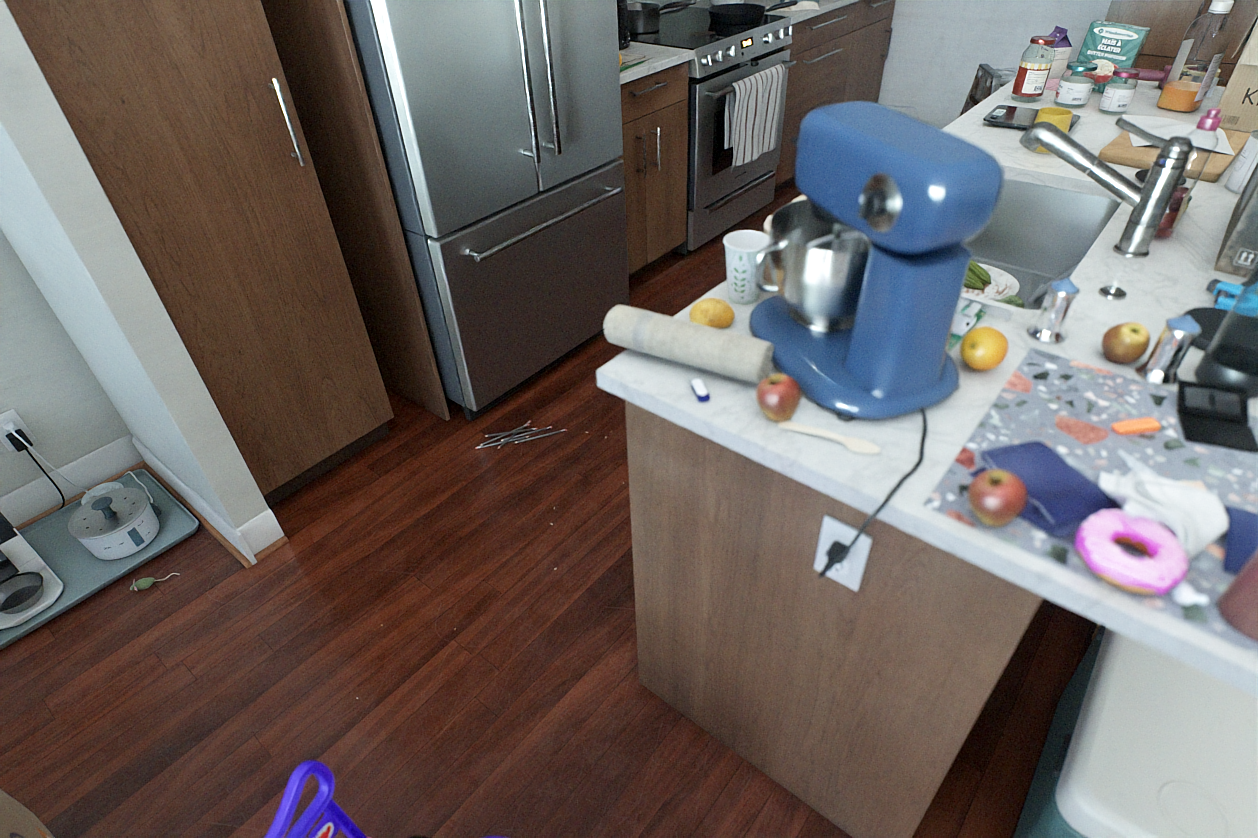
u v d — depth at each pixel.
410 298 2.206
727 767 1.534
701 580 1.284
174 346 1.657
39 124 1.319
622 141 2.444
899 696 1.092
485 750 1.583
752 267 1.193
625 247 2.687
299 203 1.835
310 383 2.065
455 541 2.064
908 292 0.876
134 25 1.434
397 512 2.164
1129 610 0.736
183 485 2.122
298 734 1.629
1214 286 1.209
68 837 1.477
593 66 2.204
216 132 1.623
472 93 1.903
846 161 0.895
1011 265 1.826
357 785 1.535
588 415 2.496
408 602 1.903
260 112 1.678
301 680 1.736
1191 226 1.424
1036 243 1.764
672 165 3.010
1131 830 1.020
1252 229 1.215
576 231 2.438
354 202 2.118
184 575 2.006
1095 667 1.267
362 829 1.466
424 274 2.139
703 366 1.067
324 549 2.060
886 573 0.972
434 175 1.911
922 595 0.950
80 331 1.913
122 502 2.096
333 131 1.987
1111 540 0.779
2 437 2.051
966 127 1.947
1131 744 1.111
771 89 3.173
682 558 1.287
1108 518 0.786
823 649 1.155
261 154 1.717
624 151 2.737
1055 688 1.645
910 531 0.866
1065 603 0.776
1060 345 1.115
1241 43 1.775
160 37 1.474
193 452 1.792
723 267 3.321
